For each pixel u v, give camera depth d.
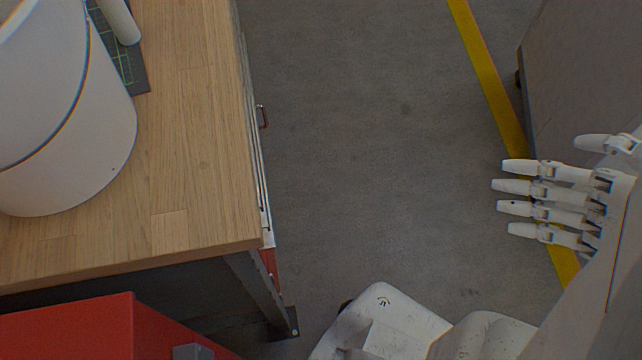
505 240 1.461
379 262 1.439
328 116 1.664
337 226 1.490
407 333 0.988
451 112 1.663
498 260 1.435
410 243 1.462
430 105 1.676
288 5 1.889
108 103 0.501
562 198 0.412
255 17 1.865
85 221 0.547
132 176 0.571
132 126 0.577
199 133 0.595
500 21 1.836
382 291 1.025
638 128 0.942
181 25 0.671
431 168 1.571
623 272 0.109
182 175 0.570
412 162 1.581
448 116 1.656
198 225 0.542
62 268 0.524
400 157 1.590
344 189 1.544
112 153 0.539
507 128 1.631
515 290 1.396
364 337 0.992
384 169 1.572
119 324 0.503
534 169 0.418
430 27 1.829
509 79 1.719
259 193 0.661
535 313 1.367
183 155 0.582
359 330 1.016
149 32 0.666
